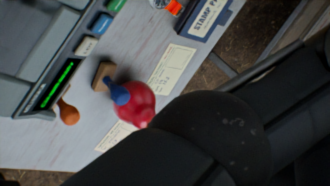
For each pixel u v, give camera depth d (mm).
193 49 944
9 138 804
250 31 2624
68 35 533
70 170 949
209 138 67
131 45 839
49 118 609
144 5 801
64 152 906
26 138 827
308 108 76
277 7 2636
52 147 879
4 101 534
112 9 552
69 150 911
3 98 531
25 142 831
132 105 842
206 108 69
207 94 72
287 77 79
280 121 72
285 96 77
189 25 864
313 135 78
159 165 62
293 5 2716
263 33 2707
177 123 69
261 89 77
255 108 74
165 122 70
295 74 79
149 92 858
